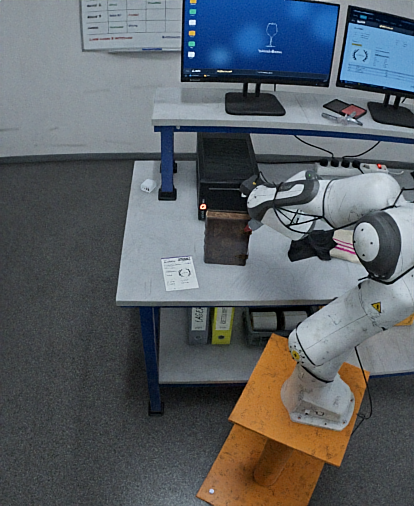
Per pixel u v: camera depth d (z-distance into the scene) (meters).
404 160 3.592
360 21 1.375
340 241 1.583
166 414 1.981
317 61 1.465
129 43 2.815
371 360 1.884
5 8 2.511
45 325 2.299
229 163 1.630
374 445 1.884
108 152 3.438
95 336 2.272
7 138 3.267
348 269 1.518
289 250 1.568
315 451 1.127
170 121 1.496
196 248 1.558
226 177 1.563
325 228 1.670
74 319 2.342
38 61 2.849
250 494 1.709
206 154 1.670
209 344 1.920
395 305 0.771
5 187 3.175
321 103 1.659
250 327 1.848
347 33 1.410
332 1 2.643
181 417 1.975
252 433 1.918
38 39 2.729
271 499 1.693
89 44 2.793
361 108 1.628
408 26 1.362
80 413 1.951
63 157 3.428
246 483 1.745
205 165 1.613
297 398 1.160
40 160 3.429
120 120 3.248
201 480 1.760
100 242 2.783
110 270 2.615
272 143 3.455
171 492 1.713
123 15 2.667
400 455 1.839
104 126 3.274
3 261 2.621
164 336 1.939
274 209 0.993
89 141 3.356
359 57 1.464
